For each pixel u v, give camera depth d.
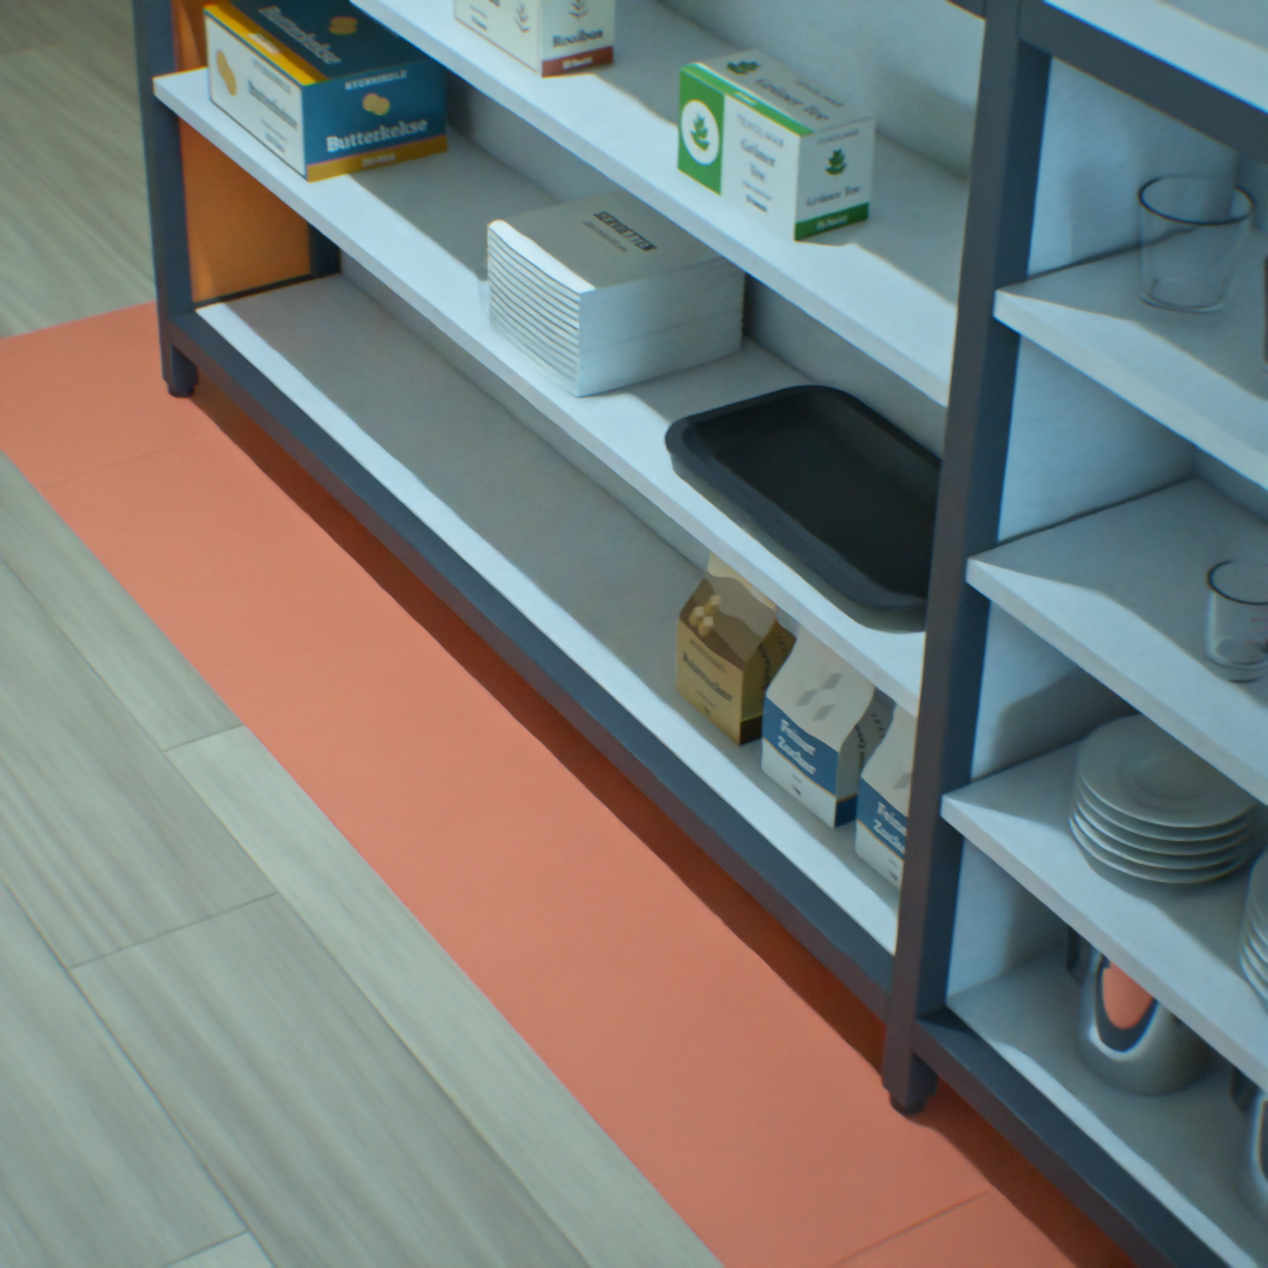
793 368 2.248
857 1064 2.089
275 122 2.544
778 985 2.161
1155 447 1.828
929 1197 1.975
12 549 2.665
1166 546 1.784
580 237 2.226
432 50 2.193
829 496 2.071
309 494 2.761
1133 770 1.810
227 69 2.607
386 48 2.542
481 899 2.241
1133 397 1.581
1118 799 1.774
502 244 2.225
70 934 2.195
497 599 2.427
